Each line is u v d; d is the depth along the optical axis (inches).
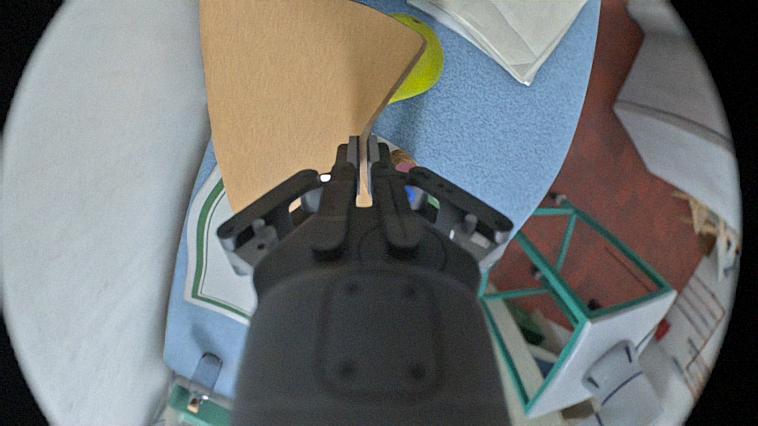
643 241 54.31
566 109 9.27
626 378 18.44
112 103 4.96
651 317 20.40
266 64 6.53
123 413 12.51
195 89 8.98
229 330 14.40
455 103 9.37
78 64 3.06
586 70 8.43
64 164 4.05
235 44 6.01
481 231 4.49
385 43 5.38
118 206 7.47
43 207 3.66
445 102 9.36
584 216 38.26
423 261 3.84
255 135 7.97
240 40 5.94
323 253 3.65
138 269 11.00
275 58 6.42
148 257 11.78
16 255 2.78
